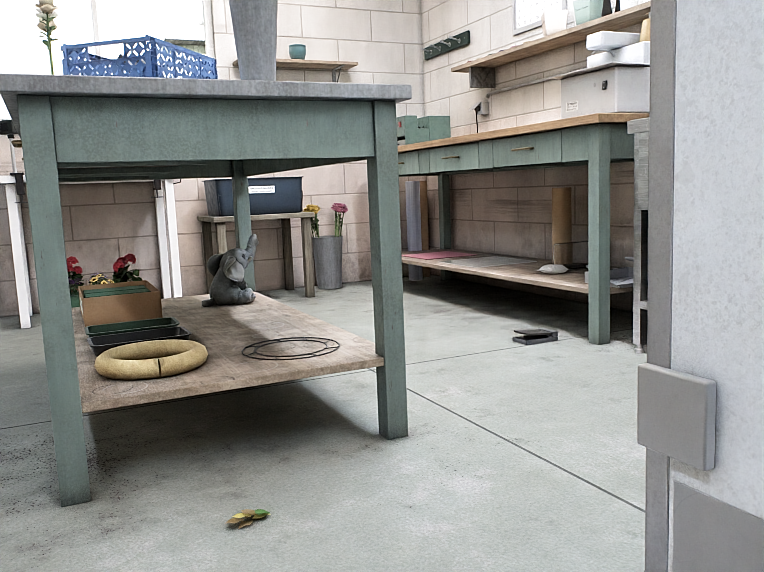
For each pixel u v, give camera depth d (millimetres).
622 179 3436
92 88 1417
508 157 3219
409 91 1717
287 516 1420
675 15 780
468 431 1869
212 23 4487
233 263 2761
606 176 2713
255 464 1701
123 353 1830
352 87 1653
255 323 2358
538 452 1703
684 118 687
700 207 680
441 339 3014
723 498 687
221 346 2018
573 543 1267
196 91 1504
